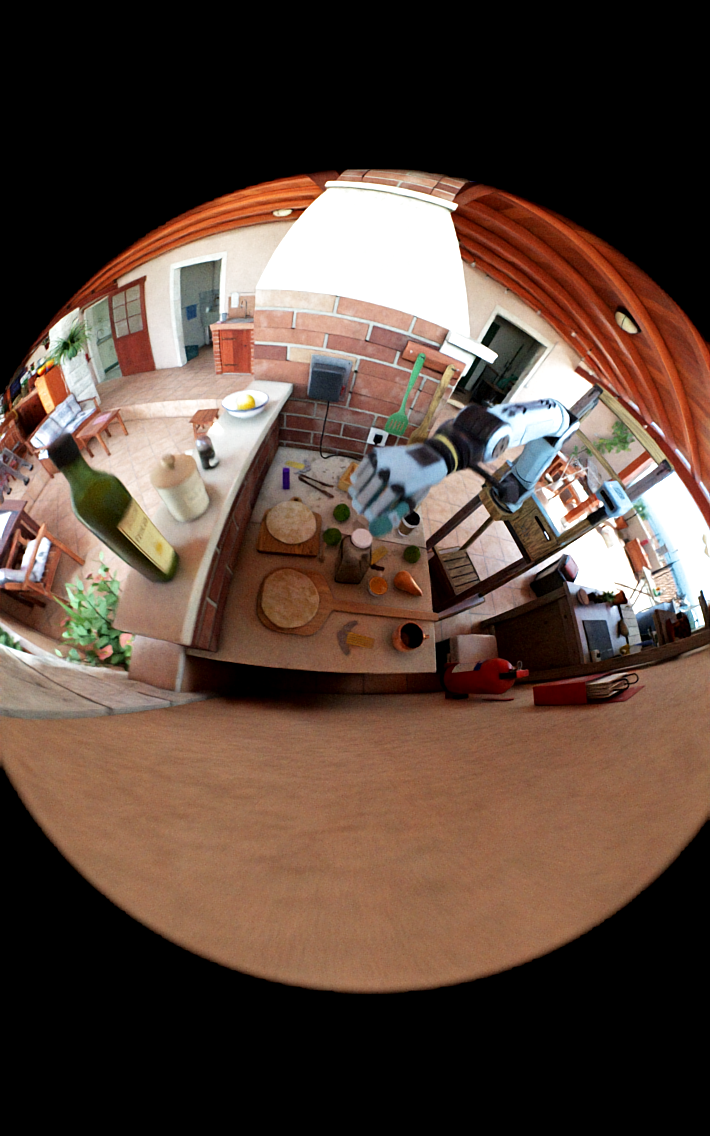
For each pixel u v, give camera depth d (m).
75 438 1.378
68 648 0.938
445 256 0.304
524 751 0.222
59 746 0.060
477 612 1.972
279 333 0.505
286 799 0.141
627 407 1.726
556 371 2.616
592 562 3.197
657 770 0.064
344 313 0.464
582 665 0.968
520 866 0.052
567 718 0.316
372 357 0.614
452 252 0.288
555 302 1.040
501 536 2.514
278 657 0.631
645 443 0.418
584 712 0.319
